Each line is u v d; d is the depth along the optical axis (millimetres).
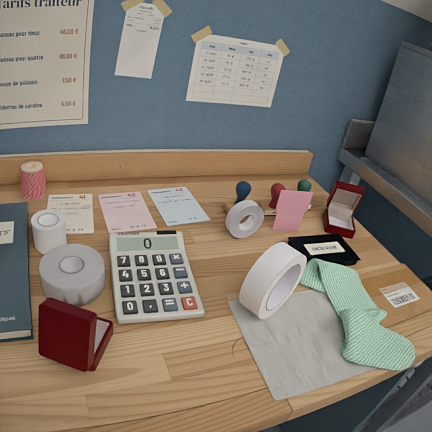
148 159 812
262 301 495
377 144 970
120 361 438
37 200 684
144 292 521
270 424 423
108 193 755
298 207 739
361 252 749
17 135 677
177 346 478
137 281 542
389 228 1378
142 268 566
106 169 784
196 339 495
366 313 545
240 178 922
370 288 647
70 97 684
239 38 754
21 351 409
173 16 675
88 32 628
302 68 852
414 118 846
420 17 890
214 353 480
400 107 883
